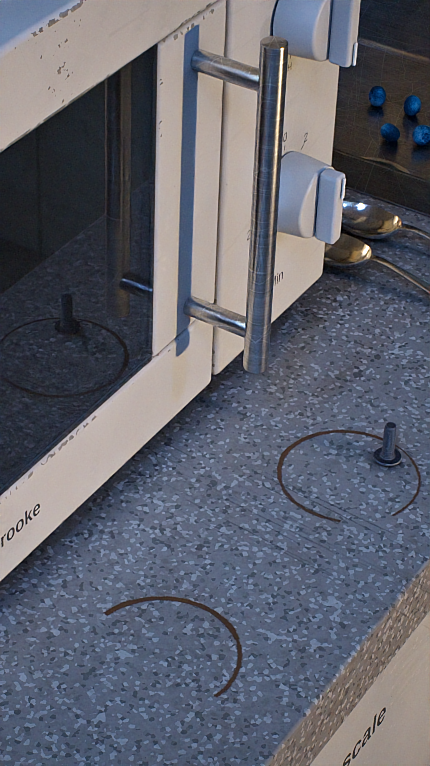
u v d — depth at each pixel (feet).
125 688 2.723
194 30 2.735
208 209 2.969
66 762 2.613
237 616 2.844
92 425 2.887
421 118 5.033
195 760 2.624
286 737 2.664
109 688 2.722
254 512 3.026
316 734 2.764
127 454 3.024
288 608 2.861
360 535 2.992
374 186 3.788
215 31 2.789
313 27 2.903
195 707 2.700
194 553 2.948
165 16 2.651
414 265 3.584
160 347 2.993
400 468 3.123
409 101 5.010
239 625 2.829
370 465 3.126
